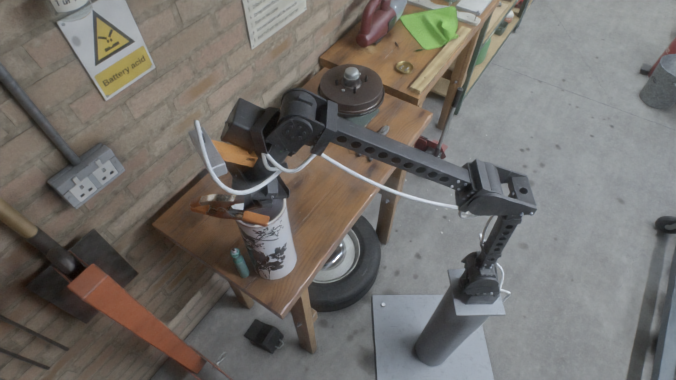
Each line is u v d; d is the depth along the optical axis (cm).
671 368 154.9
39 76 78.8
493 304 117.9
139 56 94.5
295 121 59.5
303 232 115.6
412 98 151.6
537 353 177.1
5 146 79.2
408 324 183.1
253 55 130.2
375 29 162.3
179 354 131.4
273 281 106.6
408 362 173.4
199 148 60.5
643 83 287.7
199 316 181.3
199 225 116.8
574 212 221.5
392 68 160.7
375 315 185.4
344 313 187.1
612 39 319.7
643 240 211.4
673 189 231.5
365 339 180.2
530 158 244.7
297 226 116.8
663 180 235.3
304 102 61.4
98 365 135.6
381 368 171.8
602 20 335.9
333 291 178.9
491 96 278.1
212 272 172.9
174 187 127.3
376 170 129.4
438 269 200.7
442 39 169.0
